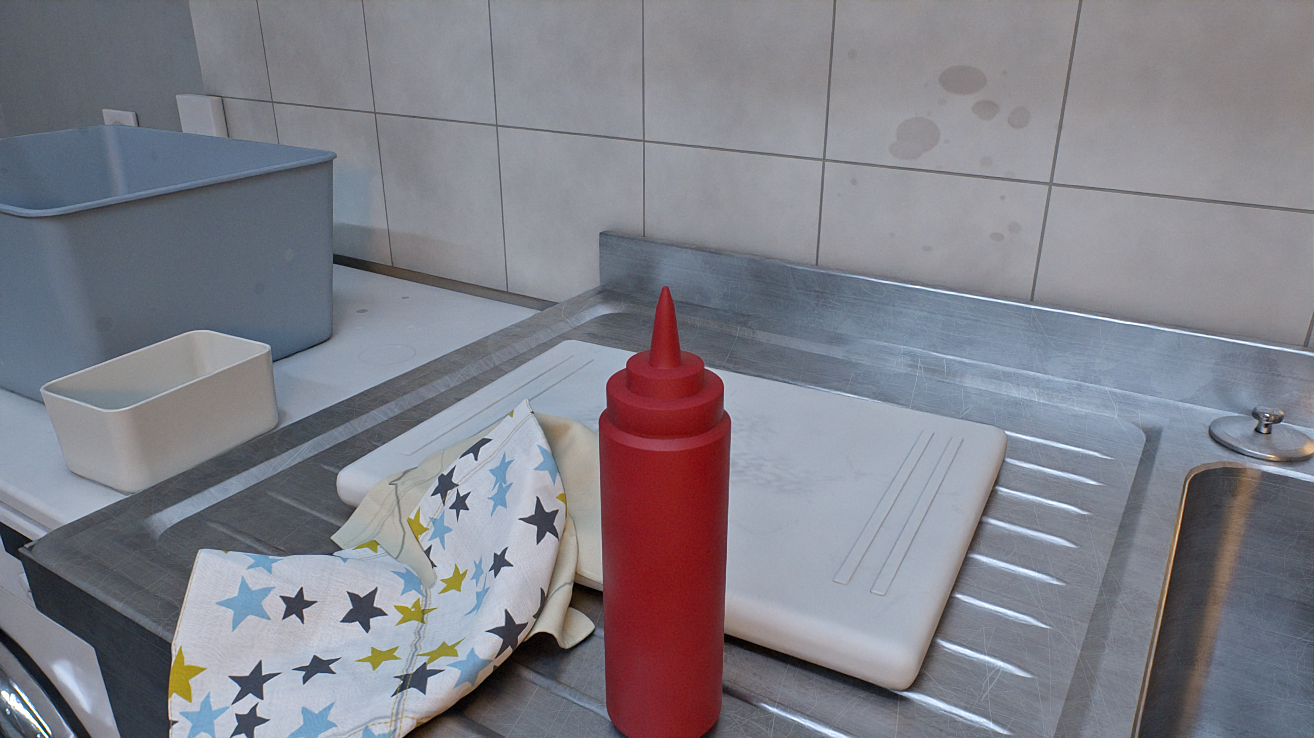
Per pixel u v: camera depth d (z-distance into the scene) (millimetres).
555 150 1023
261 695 440
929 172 812
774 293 916
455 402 763
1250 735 710
